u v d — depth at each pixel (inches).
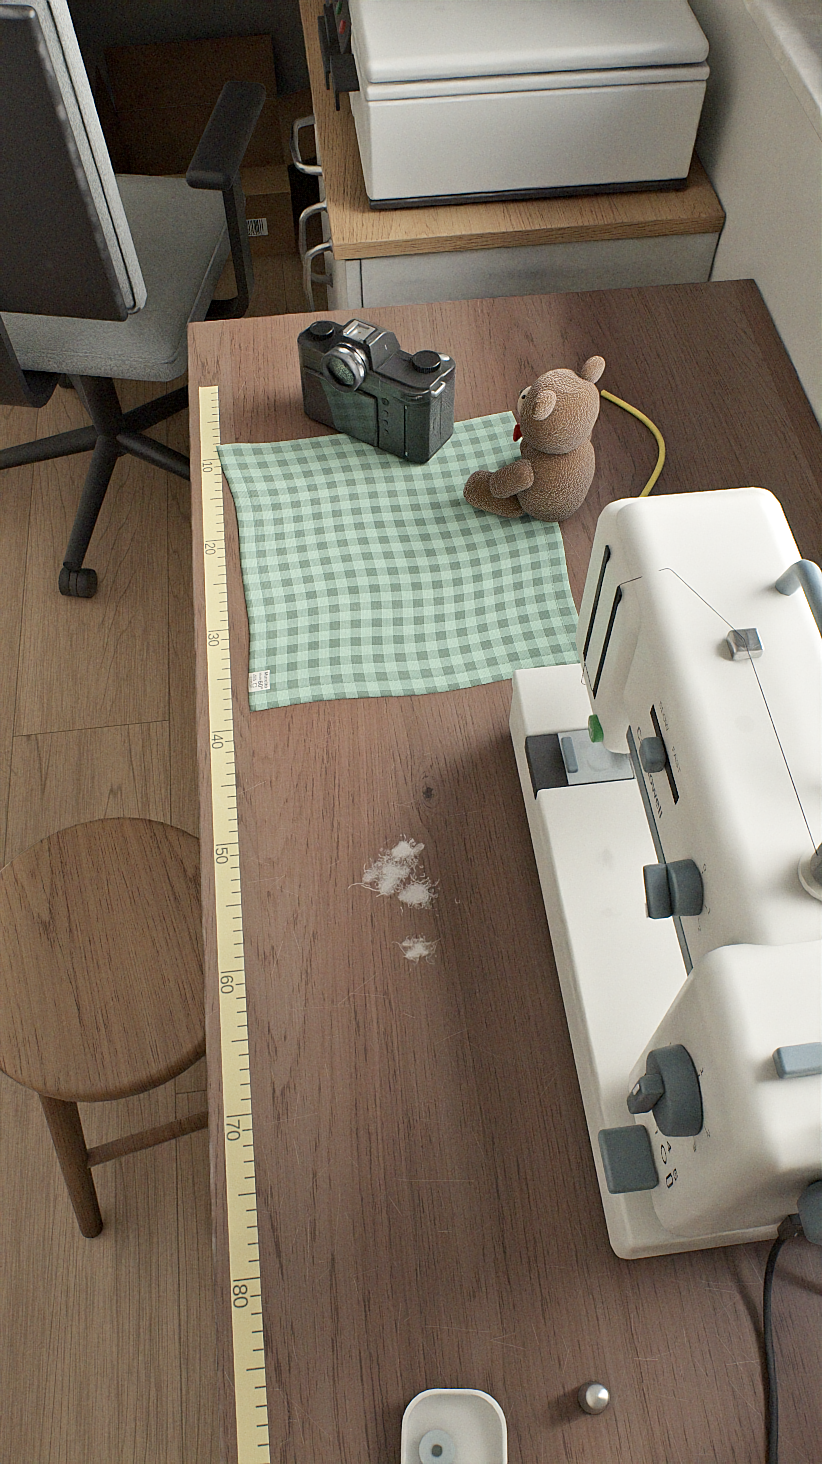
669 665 23.14
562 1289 27.24
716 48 48.54
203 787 34.50
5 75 44.94
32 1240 54.59
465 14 45.80
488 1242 27.80
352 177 50.93
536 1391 26.10
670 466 41.49
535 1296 27.16
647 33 45.03
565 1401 25.99
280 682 36.47
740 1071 18.79
